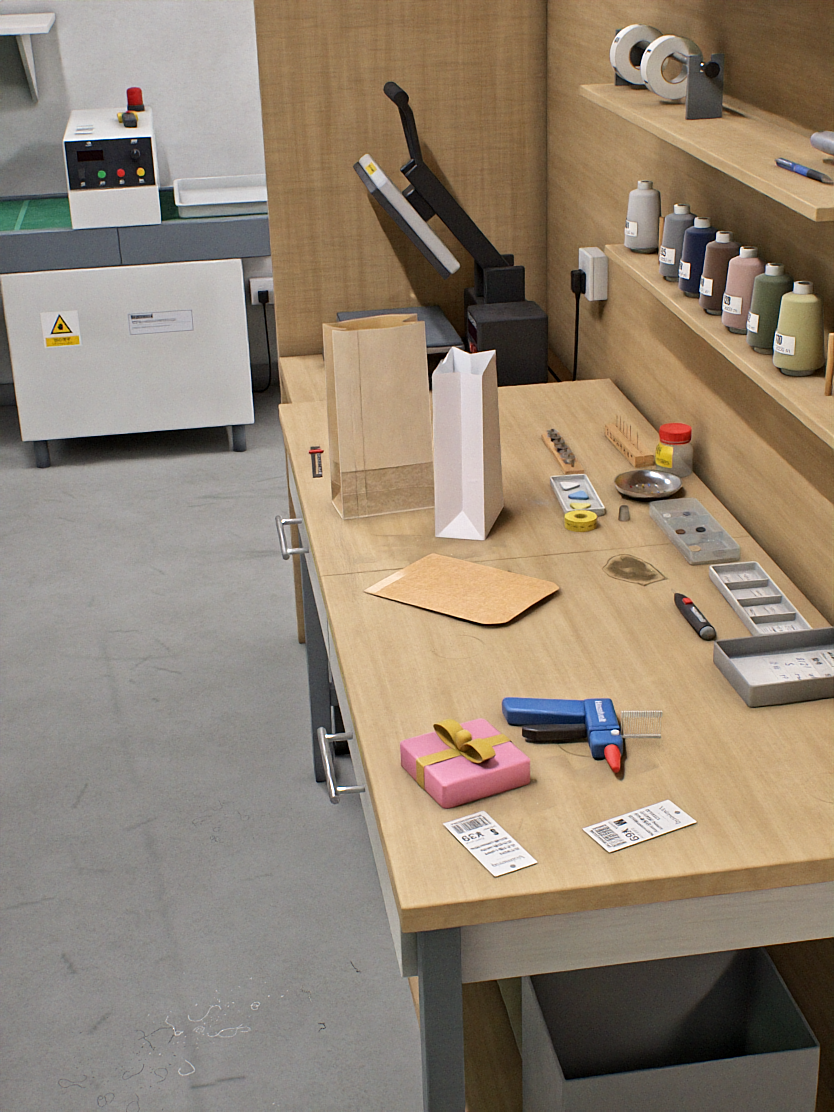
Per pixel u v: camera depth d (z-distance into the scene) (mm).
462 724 1825
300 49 3339
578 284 3111
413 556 2342
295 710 3573
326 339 2423
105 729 3523
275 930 2844
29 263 4780
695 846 1643
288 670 3750
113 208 4751
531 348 3140
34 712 3604
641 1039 2054
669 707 1908
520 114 3462
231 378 5013
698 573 2256
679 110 2294
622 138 2896
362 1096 2458
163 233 4806
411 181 3211
